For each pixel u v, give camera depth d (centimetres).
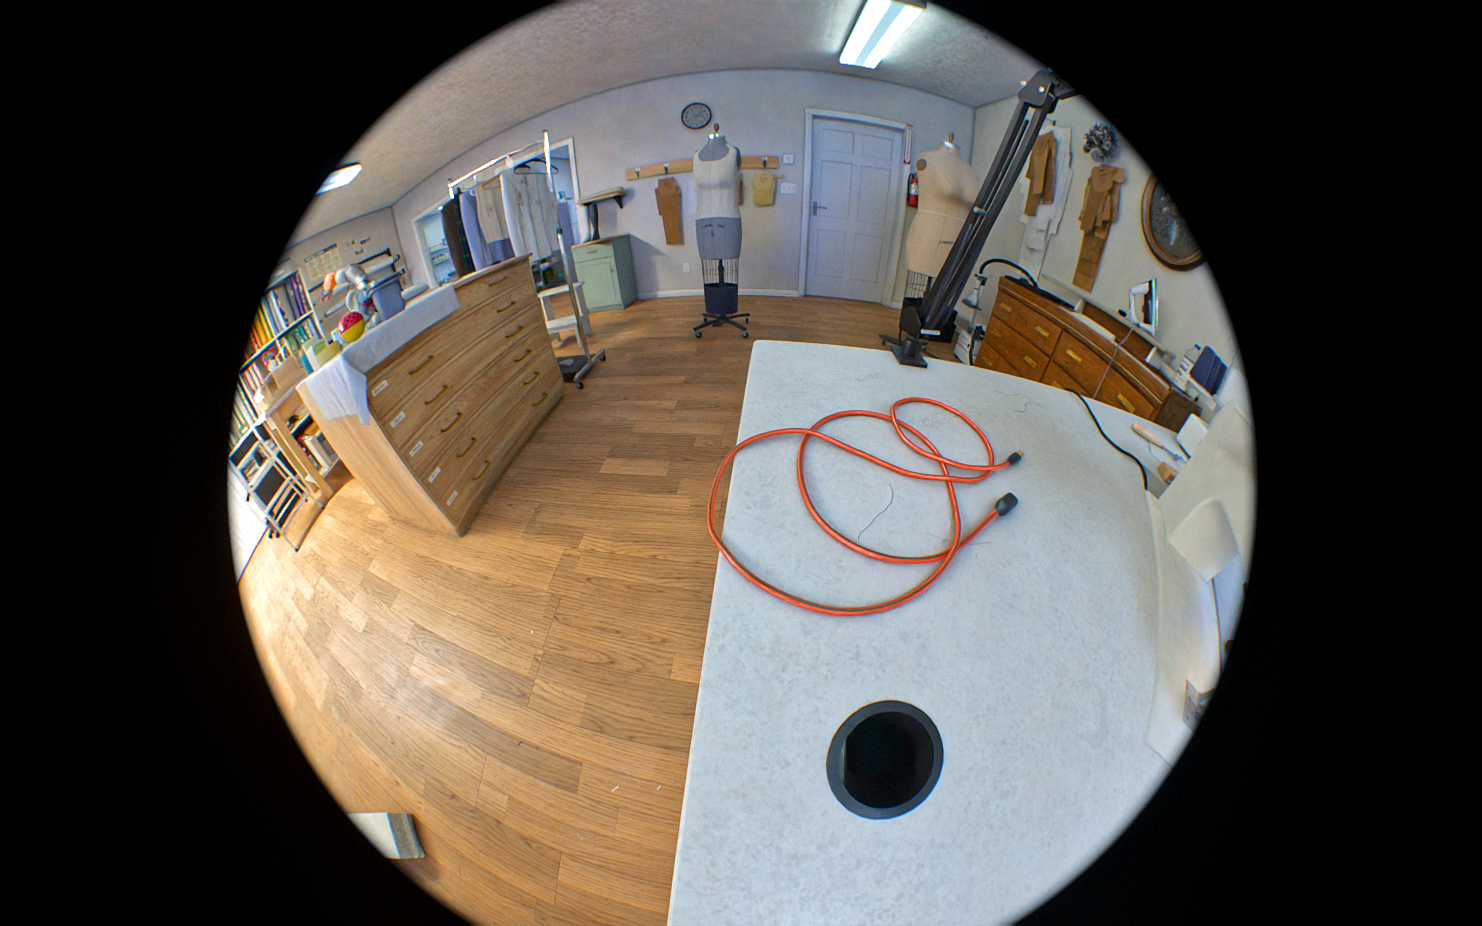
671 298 329.5
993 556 21.6
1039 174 99.2
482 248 123.1
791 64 134.1
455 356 93.7
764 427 32.9
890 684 16.1
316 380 47.1
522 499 124.7
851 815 11.0
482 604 90.0
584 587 97.9
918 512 25.0
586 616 90.9
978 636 17.3
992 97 96.7
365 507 119.2
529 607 91.3
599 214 264.2
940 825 9.5
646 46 94.1
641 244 292.6
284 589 66.1
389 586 88.1
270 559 74.7
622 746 65.1
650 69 132.3
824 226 271.9
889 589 20.5
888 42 70.7
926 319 37.1
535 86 106.4
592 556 106.3
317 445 108.8
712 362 205.2
